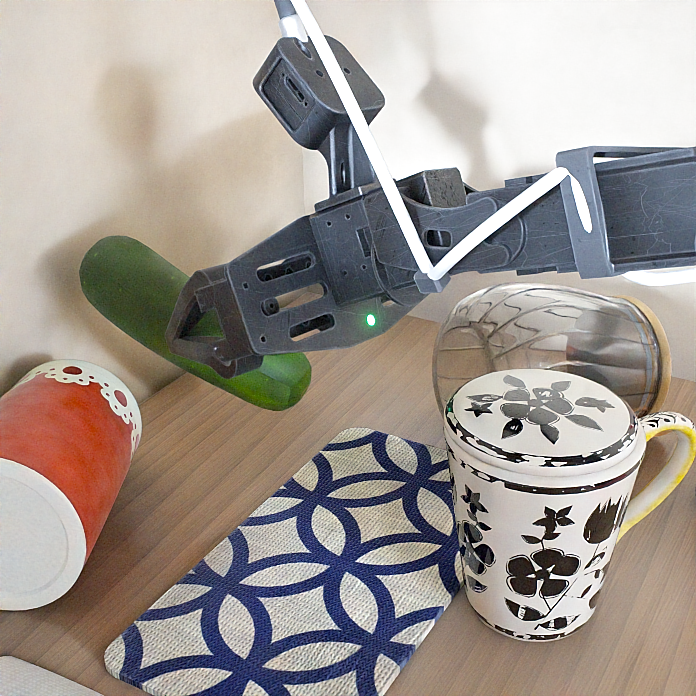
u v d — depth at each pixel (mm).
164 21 651
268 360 568
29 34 562
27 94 570
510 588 472
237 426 664
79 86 601
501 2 691
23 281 597
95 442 529
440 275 433
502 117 723
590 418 455
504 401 466
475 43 712
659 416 488
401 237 457
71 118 602
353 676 468
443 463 617
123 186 652
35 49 568
